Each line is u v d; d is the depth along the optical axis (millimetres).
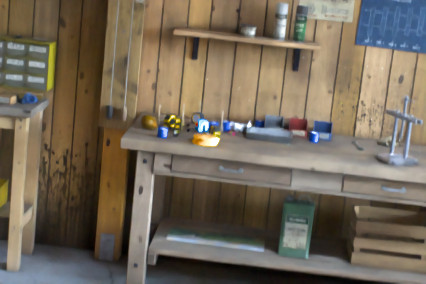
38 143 5413
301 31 5273
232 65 5454
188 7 5406
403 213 5332
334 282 5639
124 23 5283
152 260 5041
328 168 4775
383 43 5369
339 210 5590
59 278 5242
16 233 5219
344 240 5527
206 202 5631
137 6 5259
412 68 5391
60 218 5712
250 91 5478
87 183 5657
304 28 5277
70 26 5472
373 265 5100
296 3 5359
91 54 5497
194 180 5634
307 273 5681
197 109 5521
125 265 5549
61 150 5627
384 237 5605
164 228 5392
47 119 5591
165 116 5169
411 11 5323
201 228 5464
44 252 5619
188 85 5496
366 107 5454
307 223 5093
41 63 5356
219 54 5446
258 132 5265
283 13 5260
